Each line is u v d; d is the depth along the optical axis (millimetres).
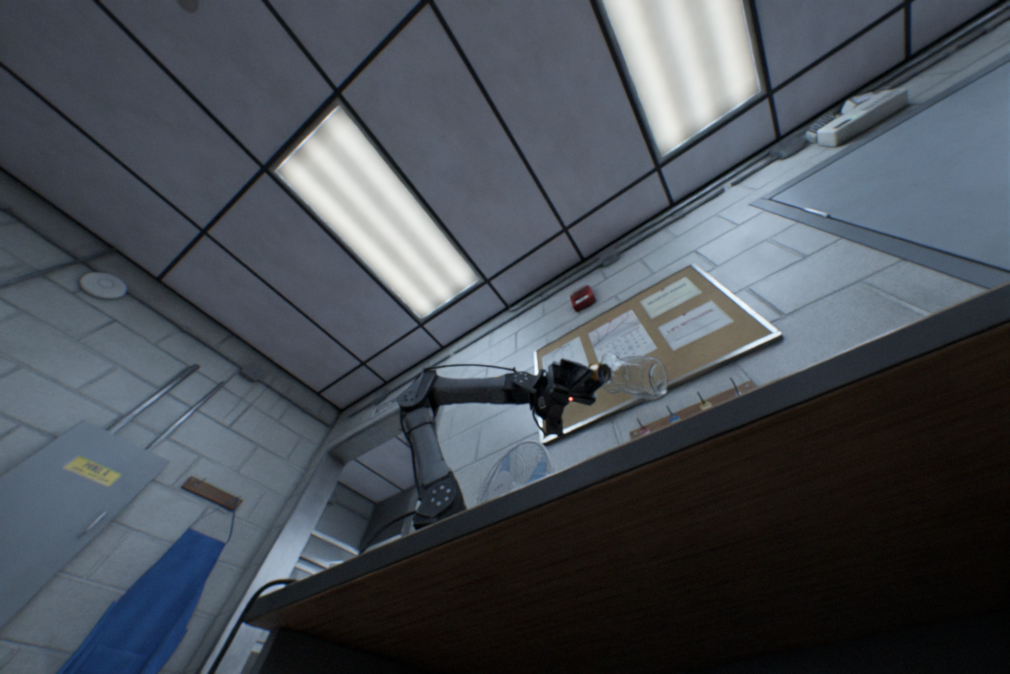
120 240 1961
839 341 847
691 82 1629
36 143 1683
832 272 1004
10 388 1439
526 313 2060
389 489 3672
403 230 1984
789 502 275
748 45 1557
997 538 321
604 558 321
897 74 1544
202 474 1839
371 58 1536
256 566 1754
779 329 970
